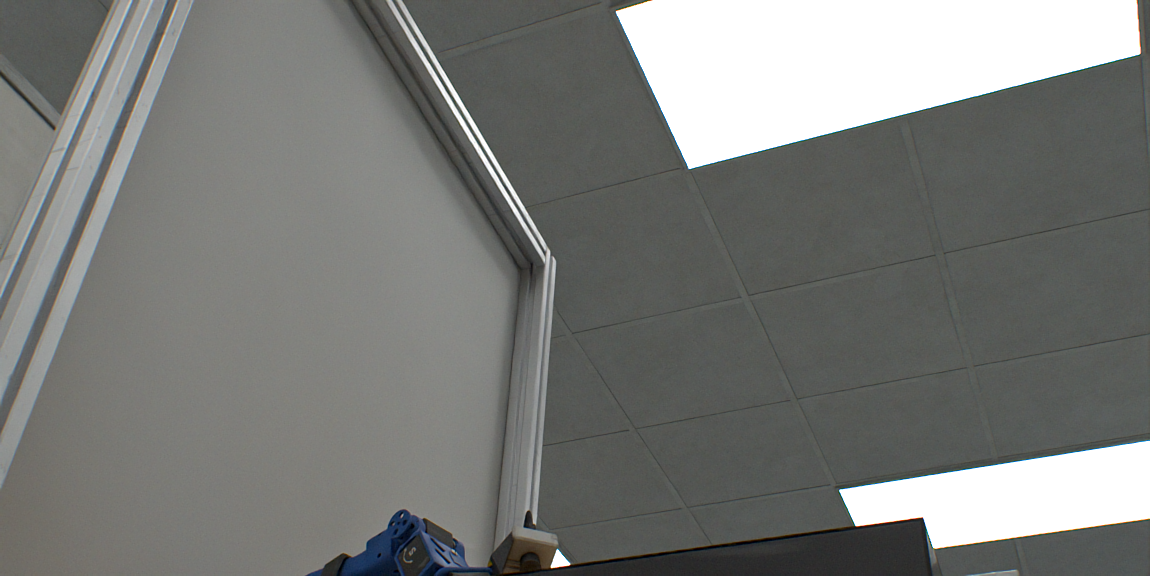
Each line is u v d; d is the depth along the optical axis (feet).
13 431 2.588
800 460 15.004
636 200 11.573
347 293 4.354
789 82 10.306
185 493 3.291
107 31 3.339
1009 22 9.725
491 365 5.482
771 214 11.637
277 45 4.224
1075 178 11.087
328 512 3.953
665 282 12.489
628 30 9.960
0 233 6.013
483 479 5.159
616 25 9.969
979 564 16.871
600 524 16.458
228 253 3.701
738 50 10.068
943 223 11.625
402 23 4.948
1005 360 13.234
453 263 5.300
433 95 5.209
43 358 2.711
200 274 3.546
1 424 2.581
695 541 16.732
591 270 12.396
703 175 11.275
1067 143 10.762
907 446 14.652
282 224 4.028
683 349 13.357
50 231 2.821
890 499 15.533
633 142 10.992
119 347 3.154
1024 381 13.526
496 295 5.703
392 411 4.504
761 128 10.725
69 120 3.111
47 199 2.937
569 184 11.447
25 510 2.750
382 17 4.937
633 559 1.730
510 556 3.034
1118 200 11.280
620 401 14.191
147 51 3.341
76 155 2.990
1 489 2.697
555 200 11.606
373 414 4.363
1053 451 14.567
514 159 11.226
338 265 4.332
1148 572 16.827
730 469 15.241
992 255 11.944
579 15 9.910
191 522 3.292
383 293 4.619
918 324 12.831
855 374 13.570
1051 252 11.871
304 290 4.079
